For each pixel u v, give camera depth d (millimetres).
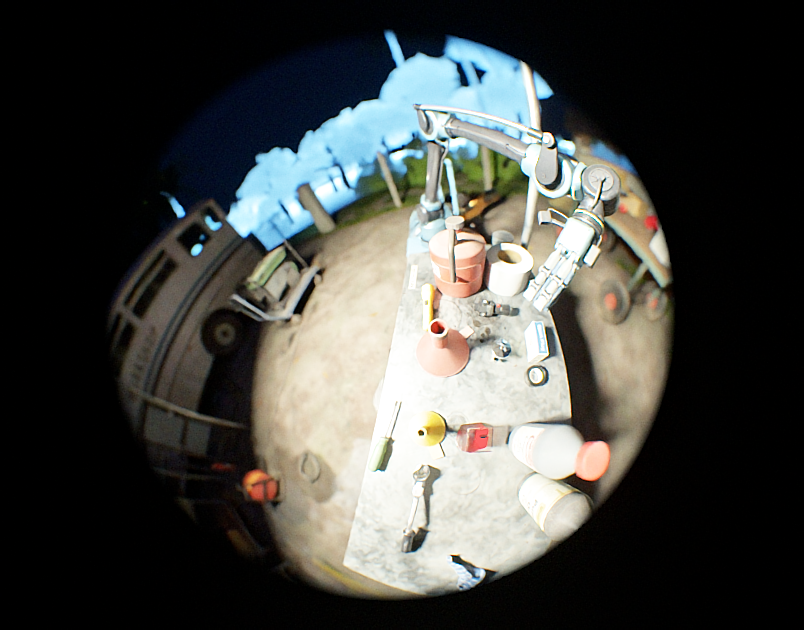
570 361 690
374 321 1554
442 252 391
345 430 1033
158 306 958
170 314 1176
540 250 1278
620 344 471
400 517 199
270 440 1134
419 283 600
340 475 818
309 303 2201
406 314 540
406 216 2788
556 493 70
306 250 3888
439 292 542
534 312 369
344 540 446
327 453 949
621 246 687
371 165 5283
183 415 623
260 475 733
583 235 123
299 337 1837
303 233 4344
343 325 1678
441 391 364
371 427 995
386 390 416
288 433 1139
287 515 599
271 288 1590
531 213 381
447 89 3496
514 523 102
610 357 500
